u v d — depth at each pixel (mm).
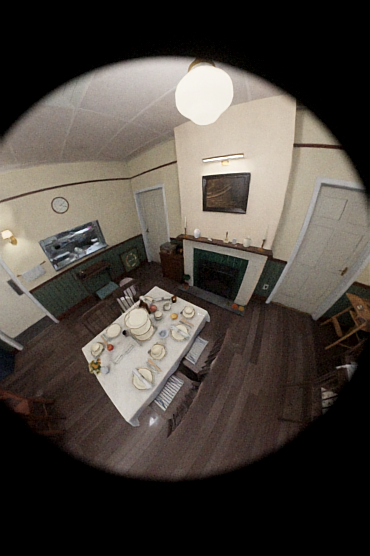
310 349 1029
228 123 787
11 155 618
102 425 746
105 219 2315
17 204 1052
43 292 1671
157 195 2369
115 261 2839
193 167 1301
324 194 768
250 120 666
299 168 777
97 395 1011
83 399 949
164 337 928
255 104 551
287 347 1172
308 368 866
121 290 1464
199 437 652
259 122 636
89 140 1020
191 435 676
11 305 1266
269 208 1037
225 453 498
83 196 1805
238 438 577
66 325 1919
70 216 1750
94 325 1924
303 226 1028
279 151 691
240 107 633
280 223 1214
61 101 386
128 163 2179
